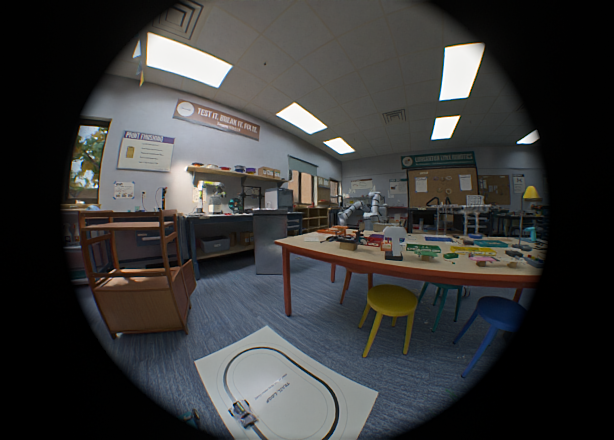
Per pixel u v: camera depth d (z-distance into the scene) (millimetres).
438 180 1994
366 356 573
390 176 4585
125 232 1086
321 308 1100
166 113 1374
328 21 782
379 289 763
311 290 1406
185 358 440
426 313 805
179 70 1079
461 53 633
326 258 766
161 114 1319
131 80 803
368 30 819
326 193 4837
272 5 590
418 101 1793
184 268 971
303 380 453
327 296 1284
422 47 815
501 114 1104
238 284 1447
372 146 4100
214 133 2045
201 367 422
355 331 798
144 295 499
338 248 788
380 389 349
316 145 4280
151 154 1320
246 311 1010
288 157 3456
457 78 1000
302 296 1294
